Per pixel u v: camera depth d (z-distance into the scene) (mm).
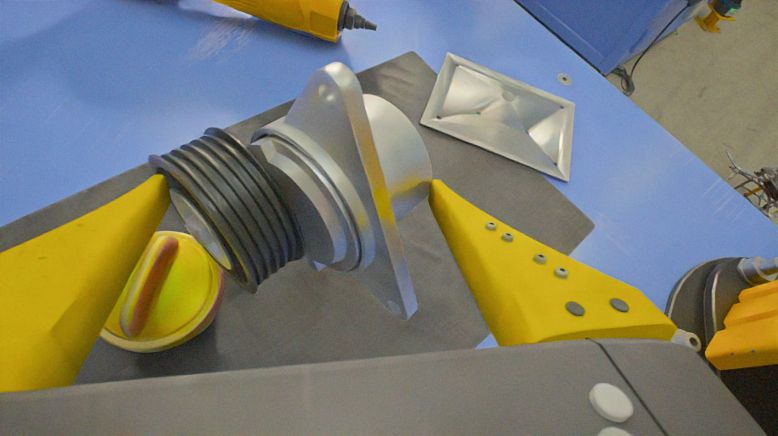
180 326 150
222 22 285
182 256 161
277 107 257
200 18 283
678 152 321
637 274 255
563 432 52
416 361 58
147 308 146
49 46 245
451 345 207
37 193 201
